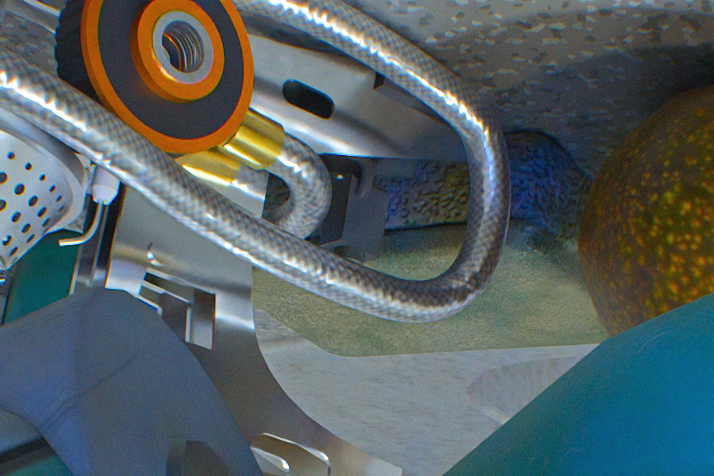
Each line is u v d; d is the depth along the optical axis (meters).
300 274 0.312
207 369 0.319
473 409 0.600
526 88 0.363
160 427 0.057
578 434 0.059
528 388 0.621
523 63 0.352
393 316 0.331
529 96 0.366
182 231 0.320
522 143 0.381
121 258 0.311
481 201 0.349
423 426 0.631
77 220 0.345
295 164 0.325
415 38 0.349
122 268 0.311
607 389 0.059
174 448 0.057
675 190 0.311
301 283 0.315
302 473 0.347
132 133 0.275
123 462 0.052
